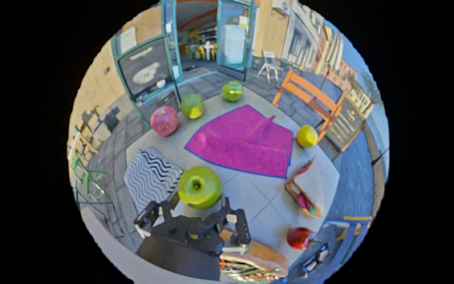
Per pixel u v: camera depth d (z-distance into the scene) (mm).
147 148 246
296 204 188
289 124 319
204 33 3513
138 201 156
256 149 242
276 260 85
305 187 160
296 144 276
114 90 825
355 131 544
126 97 1172
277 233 156
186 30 4113
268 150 244
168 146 253
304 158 252
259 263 80
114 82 712
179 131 281
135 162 205
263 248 112
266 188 210
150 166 214
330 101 378
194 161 236
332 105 377
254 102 368
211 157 241
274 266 73
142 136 268
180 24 2579
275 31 1426
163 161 224
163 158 230
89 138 632
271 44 1904
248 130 287
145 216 78
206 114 319
